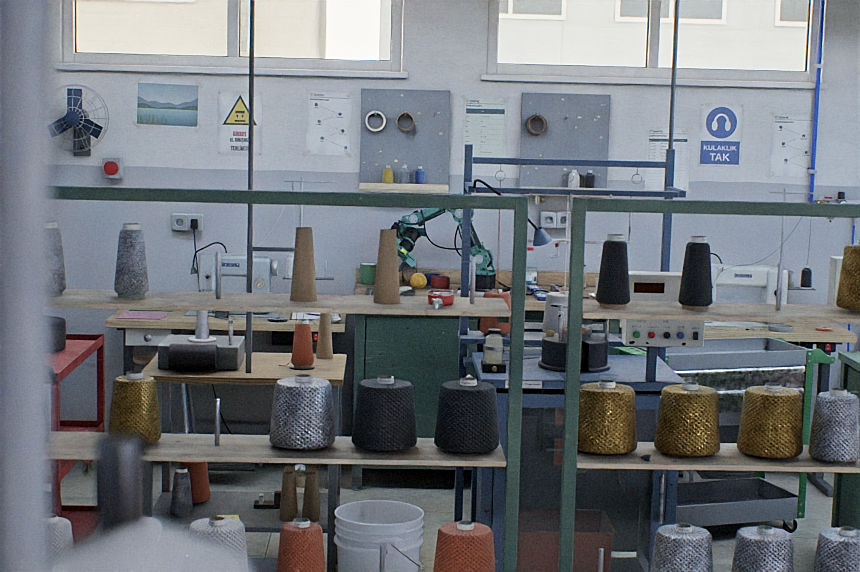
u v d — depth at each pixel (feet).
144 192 10.811
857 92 23.316
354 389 21.775
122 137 23.049
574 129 23.154
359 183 22.863
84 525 17.973
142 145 23.075
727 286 22.441
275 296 11.513
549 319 17.888
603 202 10.926
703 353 20.569
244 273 22.136
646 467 11.194
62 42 22.980
